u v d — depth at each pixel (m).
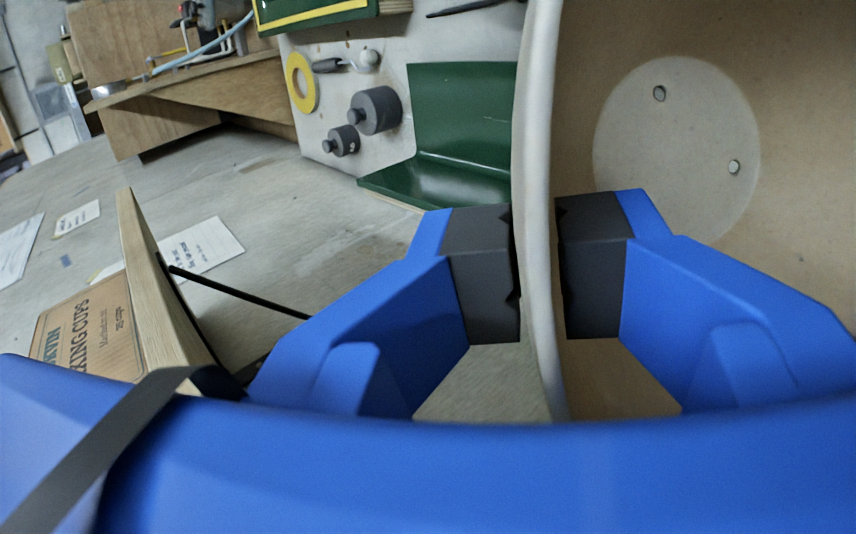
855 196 0.098
